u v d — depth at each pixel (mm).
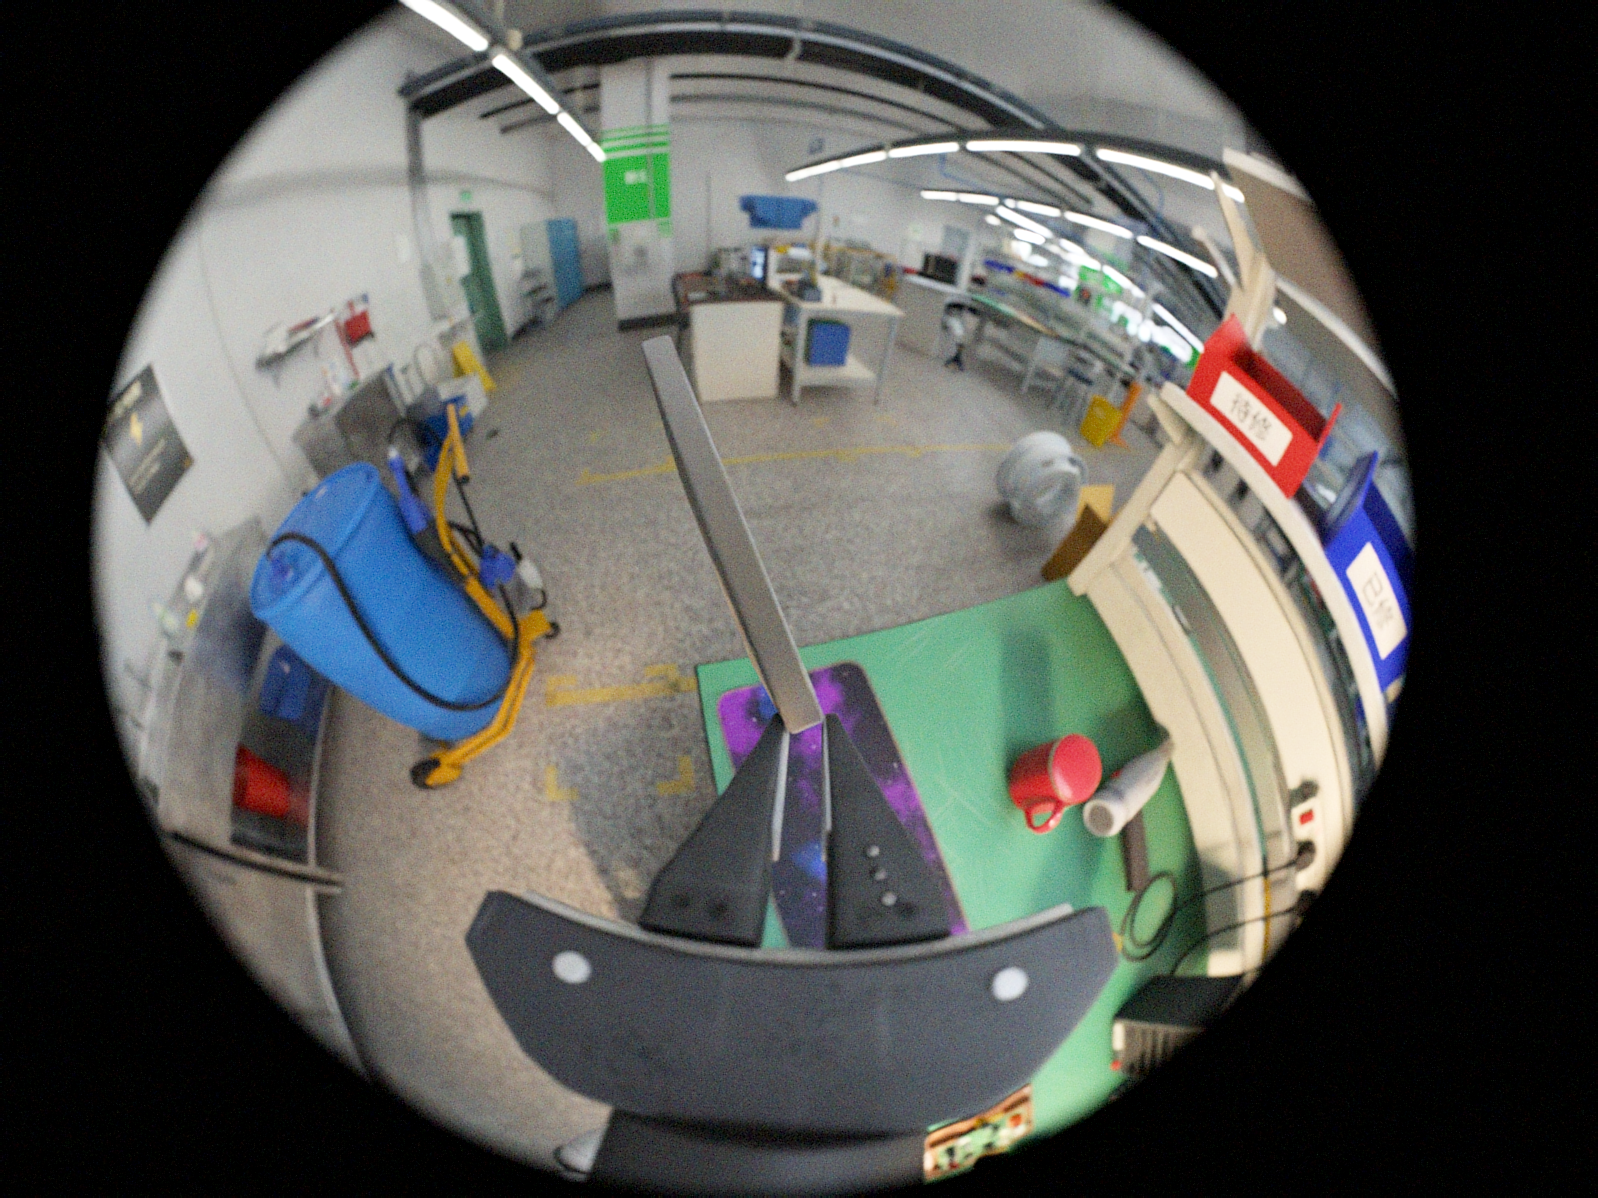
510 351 3871
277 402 789
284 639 377
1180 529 318
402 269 1615
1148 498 375
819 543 1687
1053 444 1549
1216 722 257
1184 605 319
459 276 2365
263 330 518
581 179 4654
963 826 331
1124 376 2414
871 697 451
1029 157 3396
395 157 824
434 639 736
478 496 1893
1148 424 3275
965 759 389
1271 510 98
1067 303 4256
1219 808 163
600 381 2895
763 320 2180
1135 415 3421
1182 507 310
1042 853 283
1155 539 373
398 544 635
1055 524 1844
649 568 1572
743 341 2273
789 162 5183
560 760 1025
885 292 6710
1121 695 414
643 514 1789
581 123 1472
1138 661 410
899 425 2451
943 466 2144
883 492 1942
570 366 3215
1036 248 6735
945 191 4618
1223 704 338
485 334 3641
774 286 2390
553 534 1693
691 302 1994
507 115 1984
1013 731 406
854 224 6506
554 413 2531
